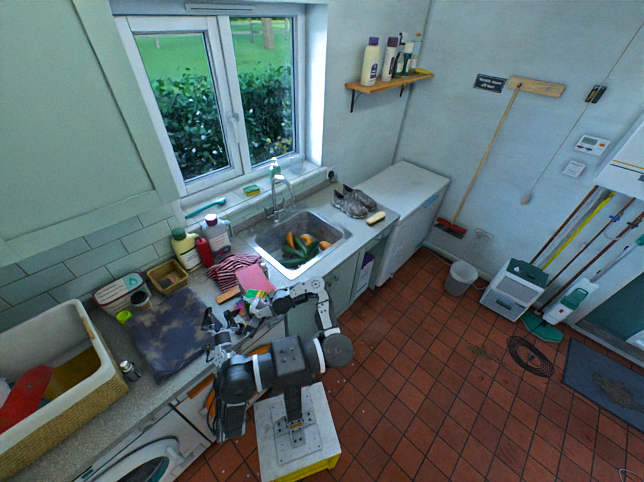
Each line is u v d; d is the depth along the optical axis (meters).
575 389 1.928
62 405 0.778
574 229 1.979
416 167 2.558
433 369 1.987
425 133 2.409
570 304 2.008
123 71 0.677
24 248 0.708
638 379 2.003
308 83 1.670
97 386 0.841
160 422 1.098
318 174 1.959
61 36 0.581
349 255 1.557
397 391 1.863
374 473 1.534
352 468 1.546
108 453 0.955
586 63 1.567
